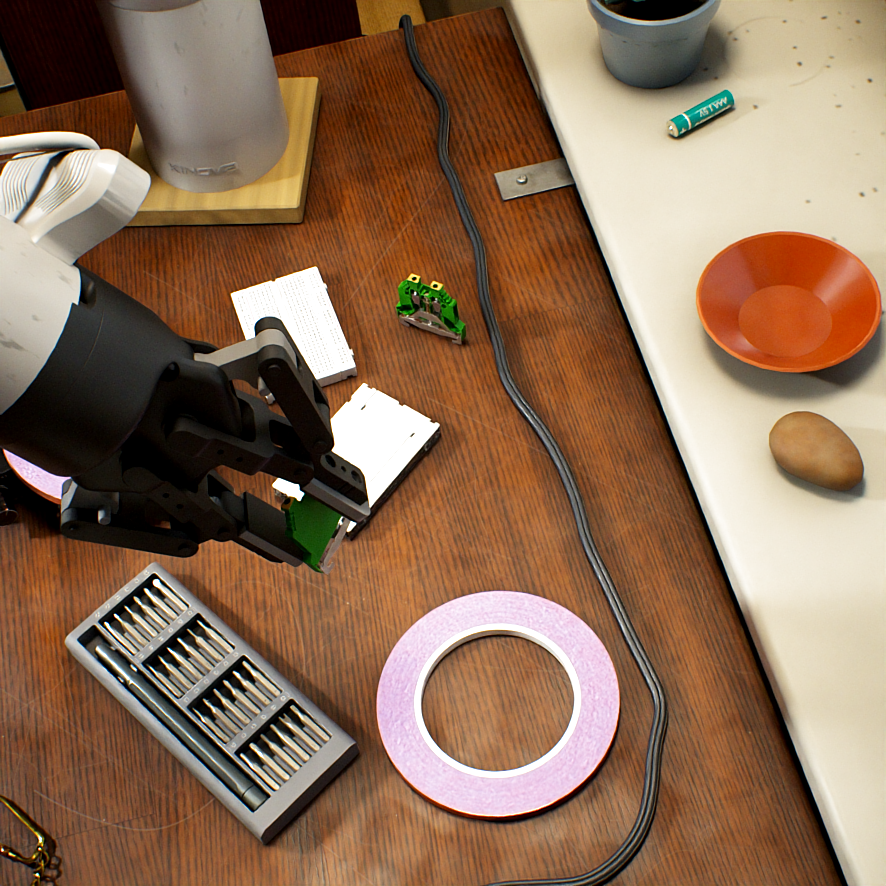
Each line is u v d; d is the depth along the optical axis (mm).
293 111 992
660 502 817
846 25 930
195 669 769
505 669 769
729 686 753
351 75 1031
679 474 826
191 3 841
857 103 891
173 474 625
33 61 1096
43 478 818
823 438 734
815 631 700
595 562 792
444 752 746
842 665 689
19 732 772
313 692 770
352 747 739
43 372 546
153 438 609
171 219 958
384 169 978
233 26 869
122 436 572
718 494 746
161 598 805
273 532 670
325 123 1007
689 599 782
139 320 579
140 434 606
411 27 1043
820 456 730
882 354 786
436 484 836
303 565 814
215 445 608
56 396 552
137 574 819
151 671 780
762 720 741
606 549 803
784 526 733
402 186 968
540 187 954
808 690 684
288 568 813
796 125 885
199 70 877
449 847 718
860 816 649
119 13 849
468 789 727
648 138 890
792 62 916
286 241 949
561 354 880
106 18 864
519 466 838
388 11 1618
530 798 722
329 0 1146
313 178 979
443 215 950
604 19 873
